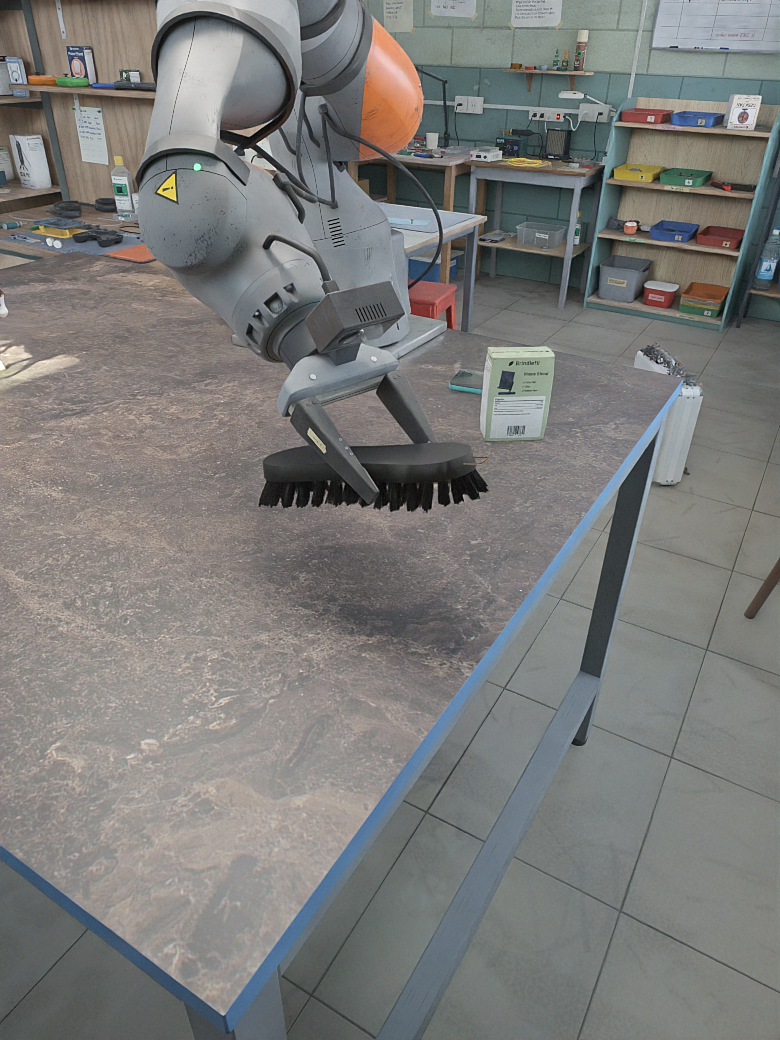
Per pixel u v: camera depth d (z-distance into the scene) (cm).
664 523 242.8
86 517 82.1
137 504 84.6
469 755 162.4
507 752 163.3
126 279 162.1
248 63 64.5
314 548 78.0
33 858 48.1
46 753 55.1
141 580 72.9
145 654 64.2
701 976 124.4
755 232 409.3
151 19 241.7
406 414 66.2
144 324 137.1
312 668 63.2
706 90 389.7
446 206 435.1
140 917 45.0
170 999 119.8
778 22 360.7
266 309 63.3
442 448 61.6
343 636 66.7
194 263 62.7
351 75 97.6
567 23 407.4
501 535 80.8
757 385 344.1
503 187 467.8
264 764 54.7
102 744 56.0
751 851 144.1
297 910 45.6
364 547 78.4
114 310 143.7
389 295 60.2
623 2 389.8
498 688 179.4
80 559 75.6
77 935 128.0
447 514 84.2
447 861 141.2
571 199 450.5
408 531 81.1
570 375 120.2
